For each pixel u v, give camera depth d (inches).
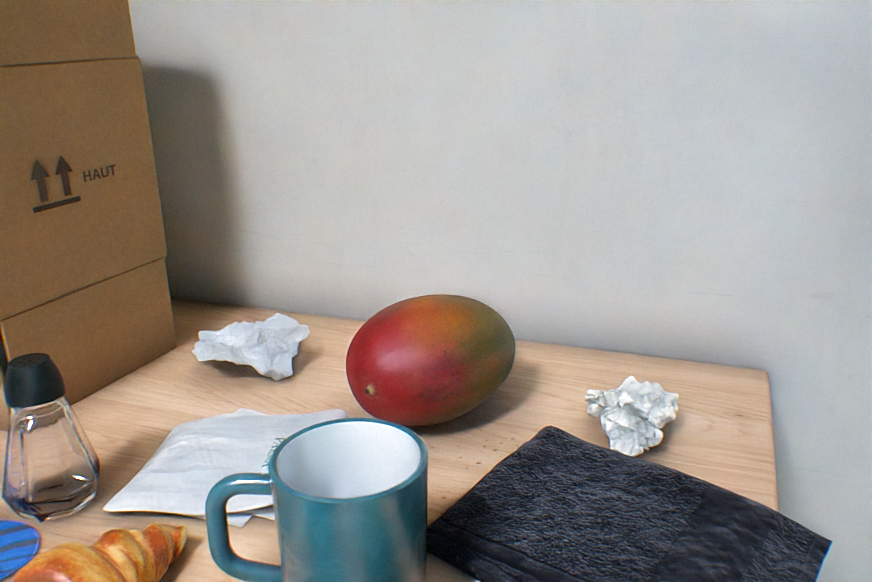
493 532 18.68
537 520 19.08
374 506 14.77
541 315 30.74
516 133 28.81
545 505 19.65
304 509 14.83
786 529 18.97
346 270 33.19
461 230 30.78
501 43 27.99
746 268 27.51
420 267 31.92
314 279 33.89
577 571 17.39
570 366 28.71
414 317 23.34
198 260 35.74
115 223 27.37
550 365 28.82
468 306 24.23
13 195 23.65
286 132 32.10
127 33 26.96
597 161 28.12
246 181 33.51
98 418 25.69
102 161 26.55
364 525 14.84
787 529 18.98
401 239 31.82
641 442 22.50
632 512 19.33
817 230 26.35
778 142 25.91
